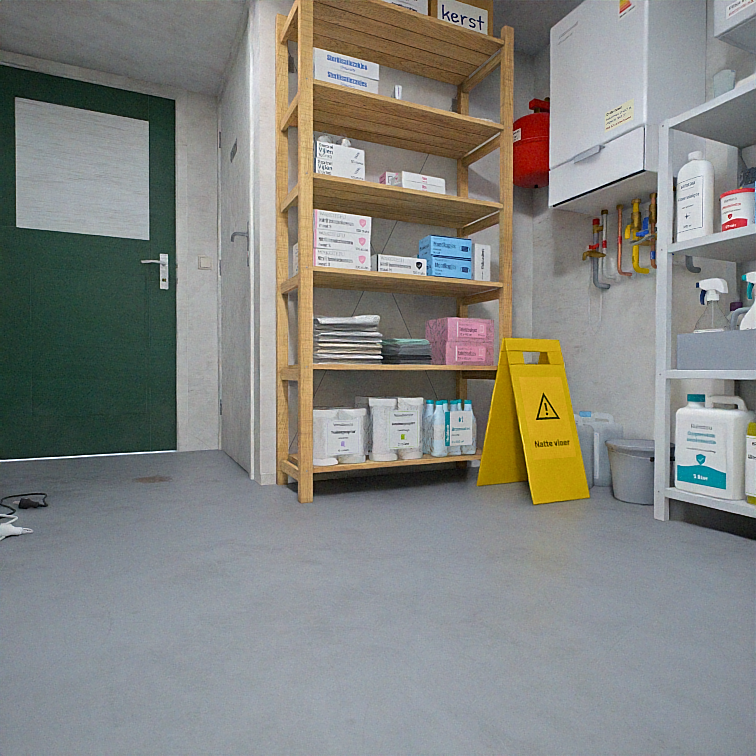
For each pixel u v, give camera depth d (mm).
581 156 1952
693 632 924
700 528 1541
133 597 1062
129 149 2893
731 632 924
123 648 866
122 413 2880
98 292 2822
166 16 2375
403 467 2381
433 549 1353
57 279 2742
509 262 2174
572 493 1880
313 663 823
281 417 2110
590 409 2349
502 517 1653
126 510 1727
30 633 915
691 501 1536
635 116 1772
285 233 2105
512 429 2090
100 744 643
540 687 761
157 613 992
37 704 720
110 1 2280
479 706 718
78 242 2784
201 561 1264
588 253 2138
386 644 881
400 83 2356
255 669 806
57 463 2606
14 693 745
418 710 709
